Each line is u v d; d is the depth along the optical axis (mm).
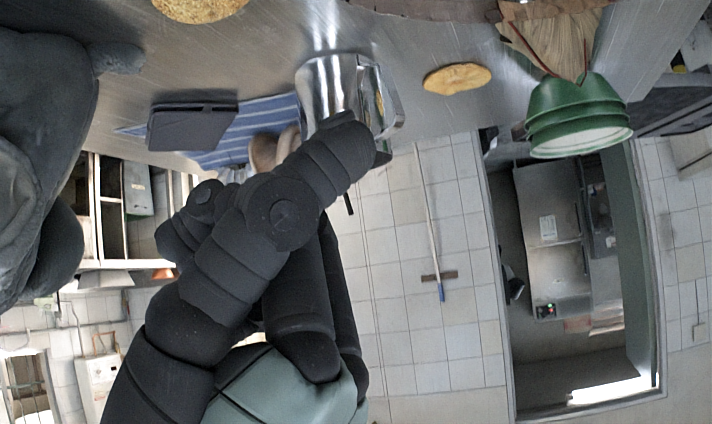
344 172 108
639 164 2312
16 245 223
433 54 470
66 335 2706
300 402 98
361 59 441
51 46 266
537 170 5315
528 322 5907
